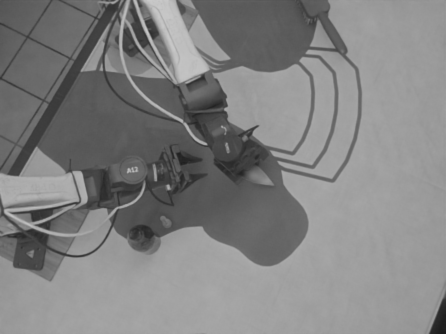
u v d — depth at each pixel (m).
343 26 1.406
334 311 1.248
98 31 1.404
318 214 1.298
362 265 1.272
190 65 0.965
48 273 1.255
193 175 1.124
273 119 1.350
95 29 1.405
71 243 1.275
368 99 1.362
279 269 1.269
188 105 0.974
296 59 1.385
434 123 1.349
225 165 1.080
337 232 1.289
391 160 1.328
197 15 1.408
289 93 1.365
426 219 1.296
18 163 1.326
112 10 1.417
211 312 1.247
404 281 1.264
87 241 1.282
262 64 1.382
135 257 1.274
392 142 1.338
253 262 1.272
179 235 1.286
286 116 1.352
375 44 1.395
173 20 0.951
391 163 1.326
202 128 0.991
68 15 2.199
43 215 1.275
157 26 0.962
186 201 1.304
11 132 2.090
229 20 1.409
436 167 1.324
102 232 1.286
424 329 1.240
